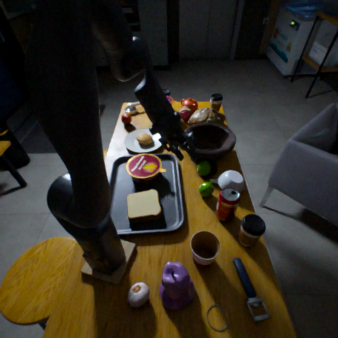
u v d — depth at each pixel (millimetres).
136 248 677
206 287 595
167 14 3621
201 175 877
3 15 2474
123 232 692
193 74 3961
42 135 2722
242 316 549
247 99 3255
